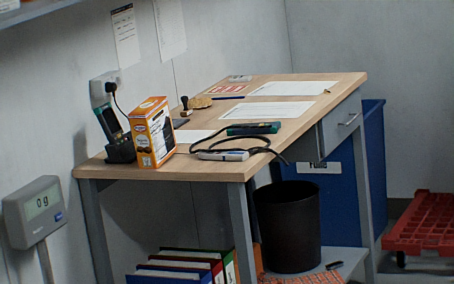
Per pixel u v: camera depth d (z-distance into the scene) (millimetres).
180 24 3830
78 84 3222
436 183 4774
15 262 2922
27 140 2979
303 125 3339
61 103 3138
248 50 4397
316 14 4771
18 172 2939
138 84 3561
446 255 4130
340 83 3821
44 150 3057
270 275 3986
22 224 2772
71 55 3185
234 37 4269
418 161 4779
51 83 3089
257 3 4483
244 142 3221
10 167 2904
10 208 2766
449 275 4189
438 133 4694
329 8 4734
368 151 4514
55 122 3109
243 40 4350
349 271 3920
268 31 4593
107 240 3378
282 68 4741
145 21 3602
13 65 2915
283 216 3885
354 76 3902
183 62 3861
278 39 4698
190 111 3643
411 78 4669
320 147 3588
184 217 3871
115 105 3424
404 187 4850
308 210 3902
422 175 4792
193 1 3933
